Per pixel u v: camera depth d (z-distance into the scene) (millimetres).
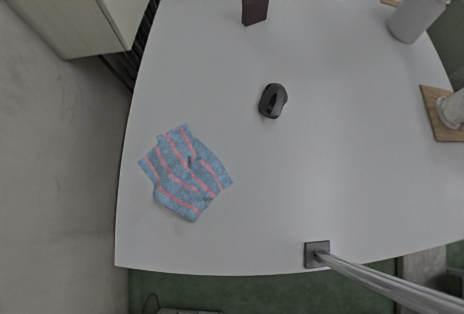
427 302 129
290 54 583
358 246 438
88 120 784
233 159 490
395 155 505
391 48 621
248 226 449
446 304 110
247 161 489
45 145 547
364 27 643
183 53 574
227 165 485
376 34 637
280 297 1069
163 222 445
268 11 637
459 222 451
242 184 474
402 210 462
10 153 411
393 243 438
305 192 473
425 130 532
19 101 432
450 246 1140
